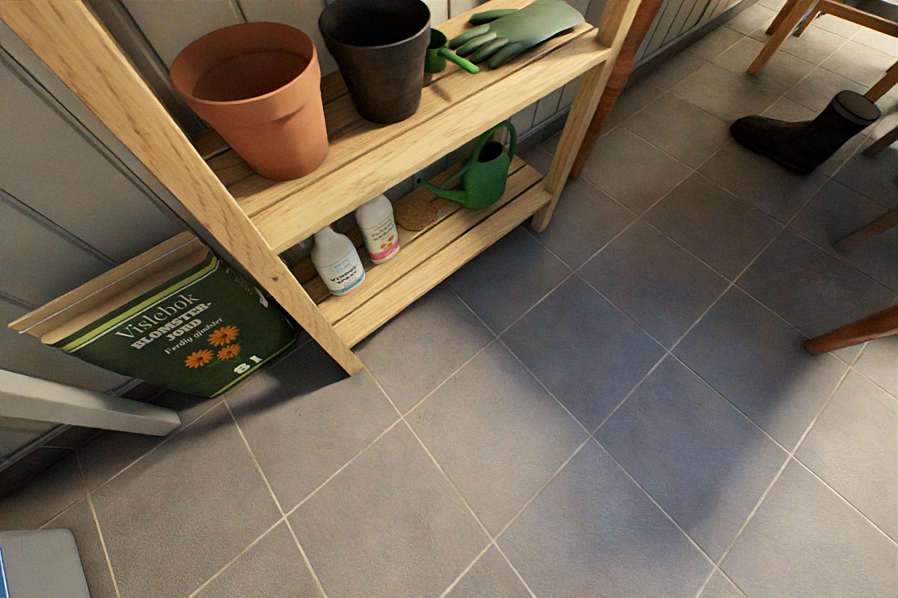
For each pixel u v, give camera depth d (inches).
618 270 37.90
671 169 44.88
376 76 16.68
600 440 29.97
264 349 31.47
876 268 37.65
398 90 17.66
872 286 36.63
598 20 37.29
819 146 40.99
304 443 30.13
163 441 30.39
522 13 23.39
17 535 23.65
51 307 18.38
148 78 16.96
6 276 18.73
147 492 28.53
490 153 33.48
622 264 38.25
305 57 16.06
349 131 19.23
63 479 29.05
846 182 43.50
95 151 17.56
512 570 25.89
